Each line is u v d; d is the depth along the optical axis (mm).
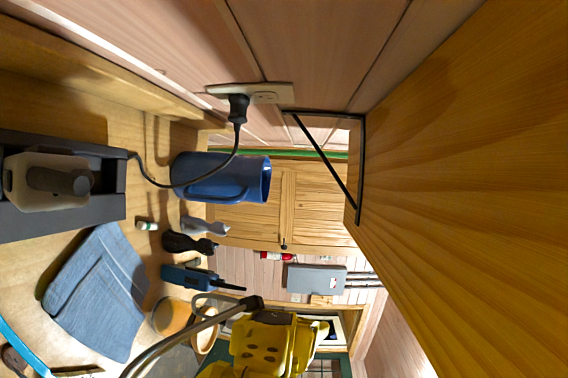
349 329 2887
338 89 235
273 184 1977
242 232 2065
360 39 125
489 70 58
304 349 121
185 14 98
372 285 2140
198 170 361
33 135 77
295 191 1949
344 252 1948
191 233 417
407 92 165
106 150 171
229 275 2342
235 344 125
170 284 361
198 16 103
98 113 184
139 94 198
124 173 204
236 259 2315
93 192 171
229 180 360
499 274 52
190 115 321
